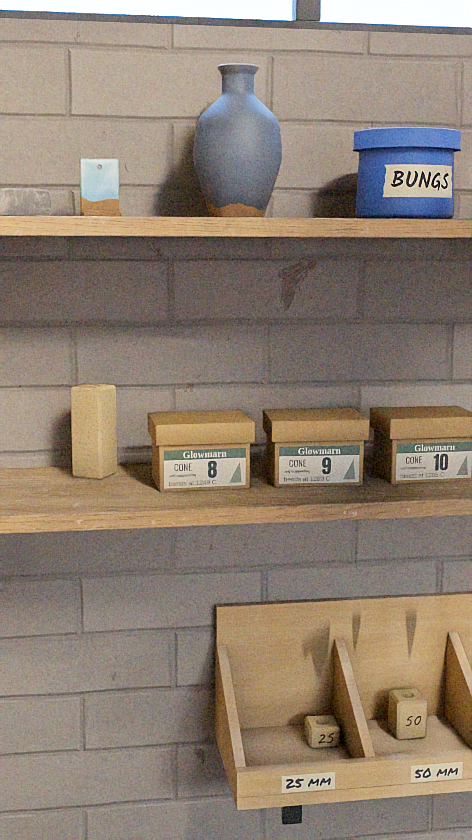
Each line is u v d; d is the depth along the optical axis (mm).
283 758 1233
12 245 1172
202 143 1054
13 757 1279
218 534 1271
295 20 1296
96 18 1257
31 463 1219
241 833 1346
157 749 1307
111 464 1158
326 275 1236
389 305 1254
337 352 1254
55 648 1263
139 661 1283
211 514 1033
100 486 1117
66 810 1302
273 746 1262
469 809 1394
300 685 1308
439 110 1223
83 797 1303
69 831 1308
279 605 1284
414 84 1213
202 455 1095
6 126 1149
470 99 1226
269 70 1184
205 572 1276
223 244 1210
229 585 1284
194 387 1234
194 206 1197
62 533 1239
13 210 970
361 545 1303
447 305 1266
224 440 1093
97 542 1248
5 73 1139
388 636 1315
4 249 1172
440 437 1131
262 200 1071
